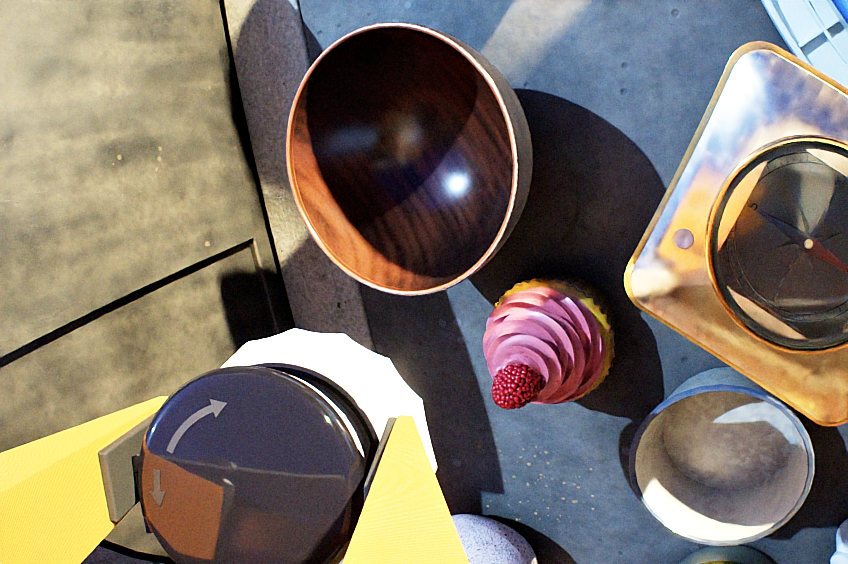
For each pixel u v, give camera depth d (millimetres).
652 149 254
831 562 232
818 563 258
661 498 271
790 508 225
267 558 91
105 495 92
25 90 252
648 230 162
